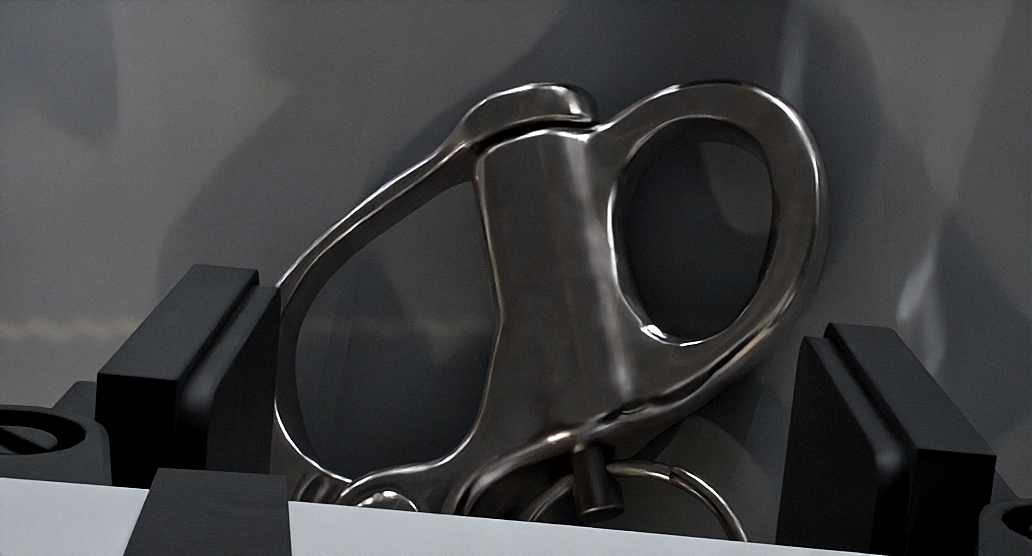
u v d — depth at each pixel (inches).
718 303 7.70
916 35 7.88
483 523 3.44
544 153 7.59
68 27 9.10
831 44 7.97
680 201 7.91
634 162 7.67
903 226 7.60
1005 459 7.17
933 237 7.55
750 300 7.29
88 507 3.27
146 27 8.97
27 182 8.84
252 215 8.45
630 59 8.21
